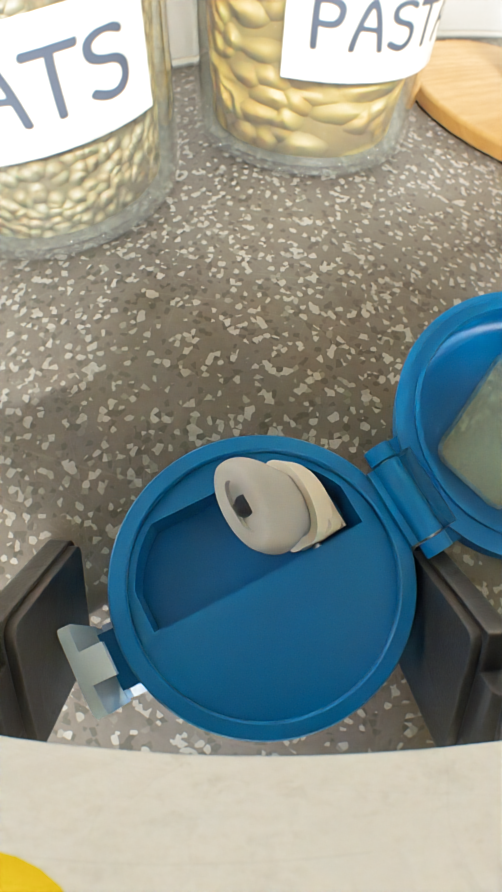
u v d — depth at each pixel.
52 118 0.121
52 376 0.155
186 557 0.109
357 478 0.106
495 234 0.191
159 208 0.187
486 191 0.202
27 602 0.082
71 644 0.089
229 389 0.155
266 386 0.156
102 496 0.140
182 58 0.234
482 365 0.118
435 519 0.098
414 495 0.100
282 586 0.098
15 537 0.134
